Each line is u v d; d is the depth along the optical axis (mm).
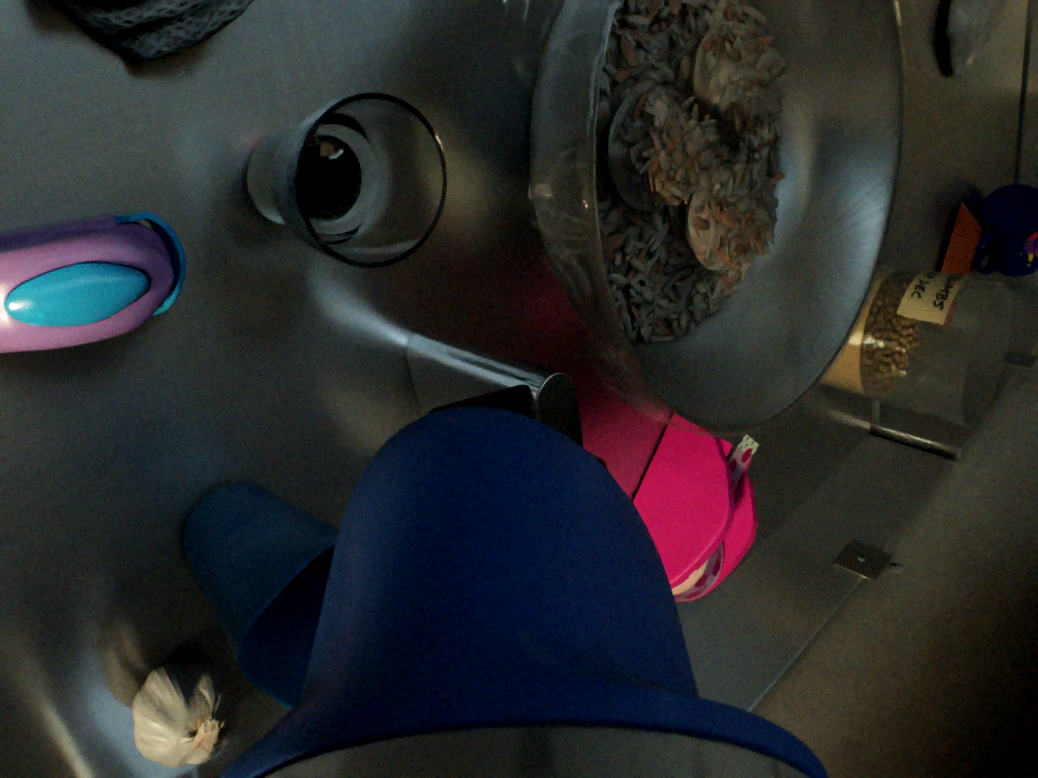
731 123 411
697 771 61
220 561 276
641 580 94
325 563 326
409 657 70
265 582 251
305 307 335
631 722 64
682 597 517
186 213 288
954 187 843
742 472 537
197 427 314
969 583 628
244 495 309
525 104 388
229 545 280
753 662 588
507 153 389
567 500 95
